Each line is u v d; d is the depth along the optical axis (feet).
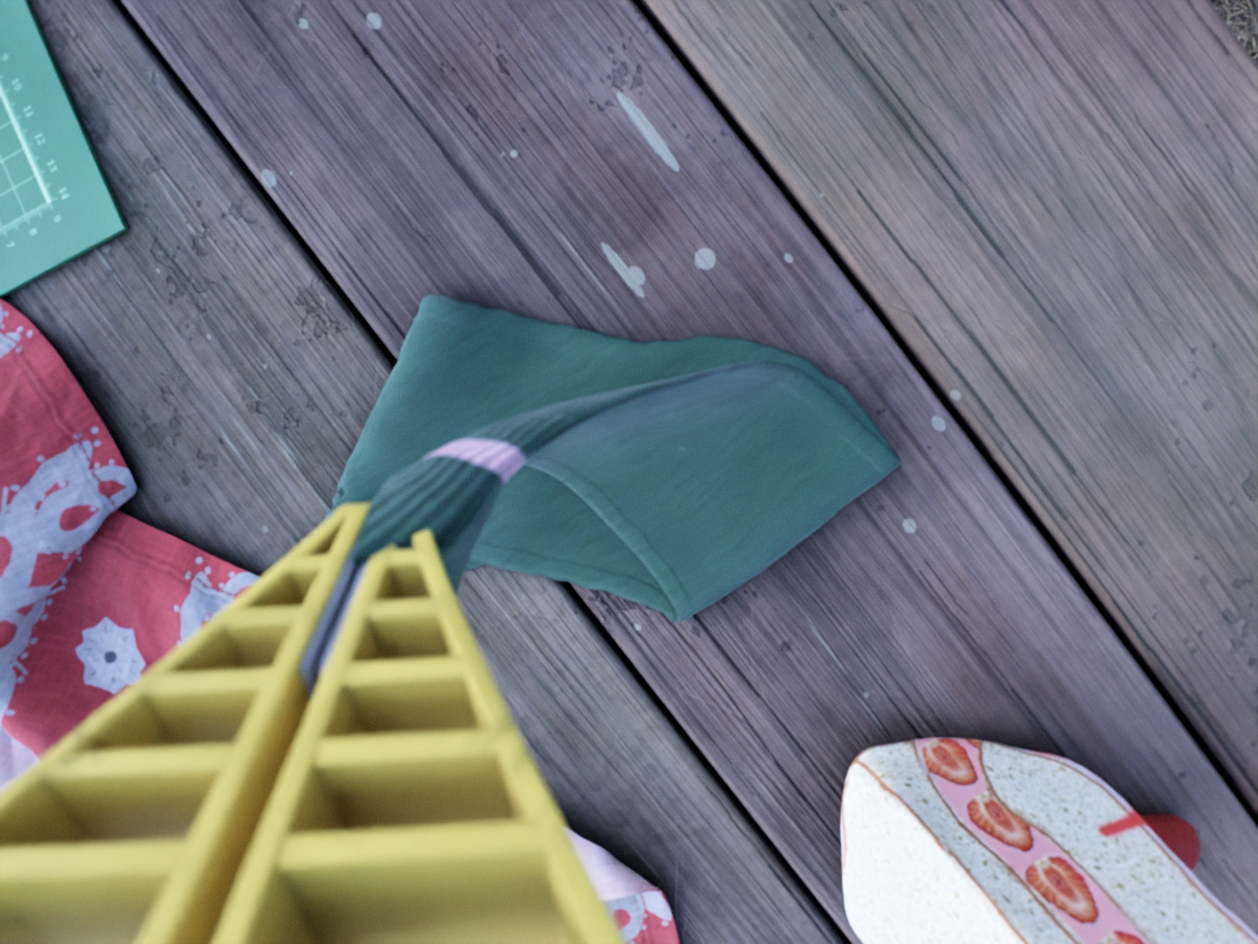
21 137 0.846
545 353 0.816
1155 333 0.766
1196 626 0.787
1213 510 0.776
